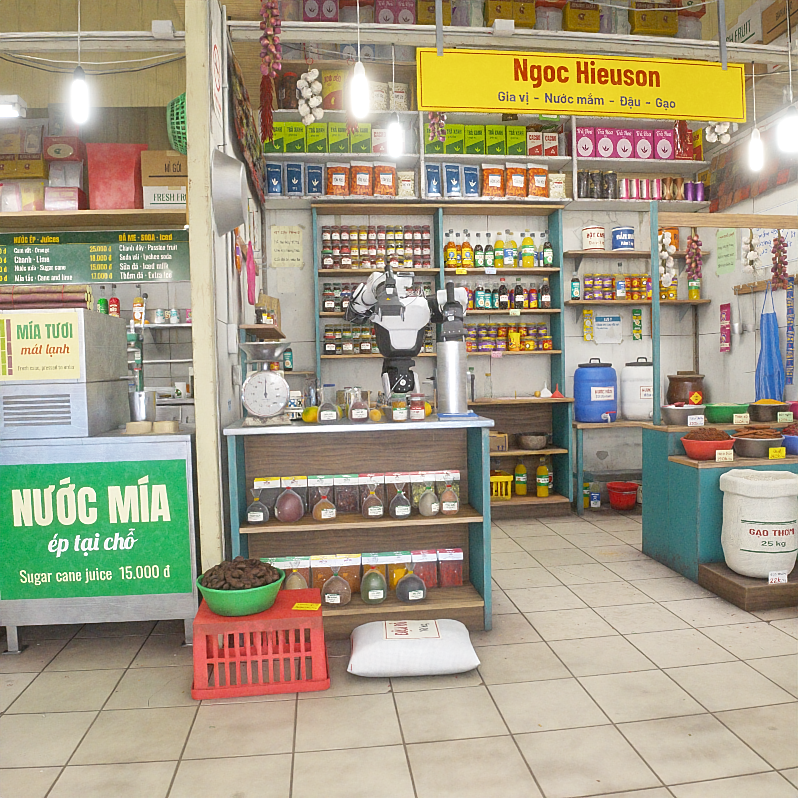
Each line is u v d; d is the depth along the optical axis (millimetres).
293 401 2698
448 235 4583
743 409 3357
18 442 2372
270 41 2423
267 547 2727
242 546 2535
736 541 2785
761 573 2734
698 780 1577
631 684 2092
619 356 4839
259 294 4196
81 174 4638
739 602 2701
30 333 2370
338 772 1669
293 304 4566
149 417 2802
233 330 2733
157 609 2453
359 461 2754
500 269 4475
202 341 2371
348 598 2562
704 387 4814
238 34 2988
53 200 4508
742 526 2758
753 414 3454
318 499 2664
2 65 4697
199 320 2367
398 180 4376
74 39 3006
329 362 4611
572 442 4828
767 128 3960
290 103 4199
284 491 2665
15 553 2387
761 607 2671
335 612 2507
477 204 4424
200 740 1827
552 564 3417
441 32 2507
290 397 2698
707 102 2639
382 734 1847
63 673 2249
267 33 2398
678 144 3235
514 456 4764
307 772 1671
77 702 2044
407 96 4402
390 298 2746
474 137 4374
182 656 2390
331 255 4580
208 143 2379
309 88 2996
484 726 1875
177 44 3055
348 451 2747
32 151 4541
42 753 1753
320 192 4292
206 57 2354
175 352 4921
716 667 2180
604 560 3456
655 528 3415
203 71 2329
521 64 2548
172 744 1806
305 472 2731
